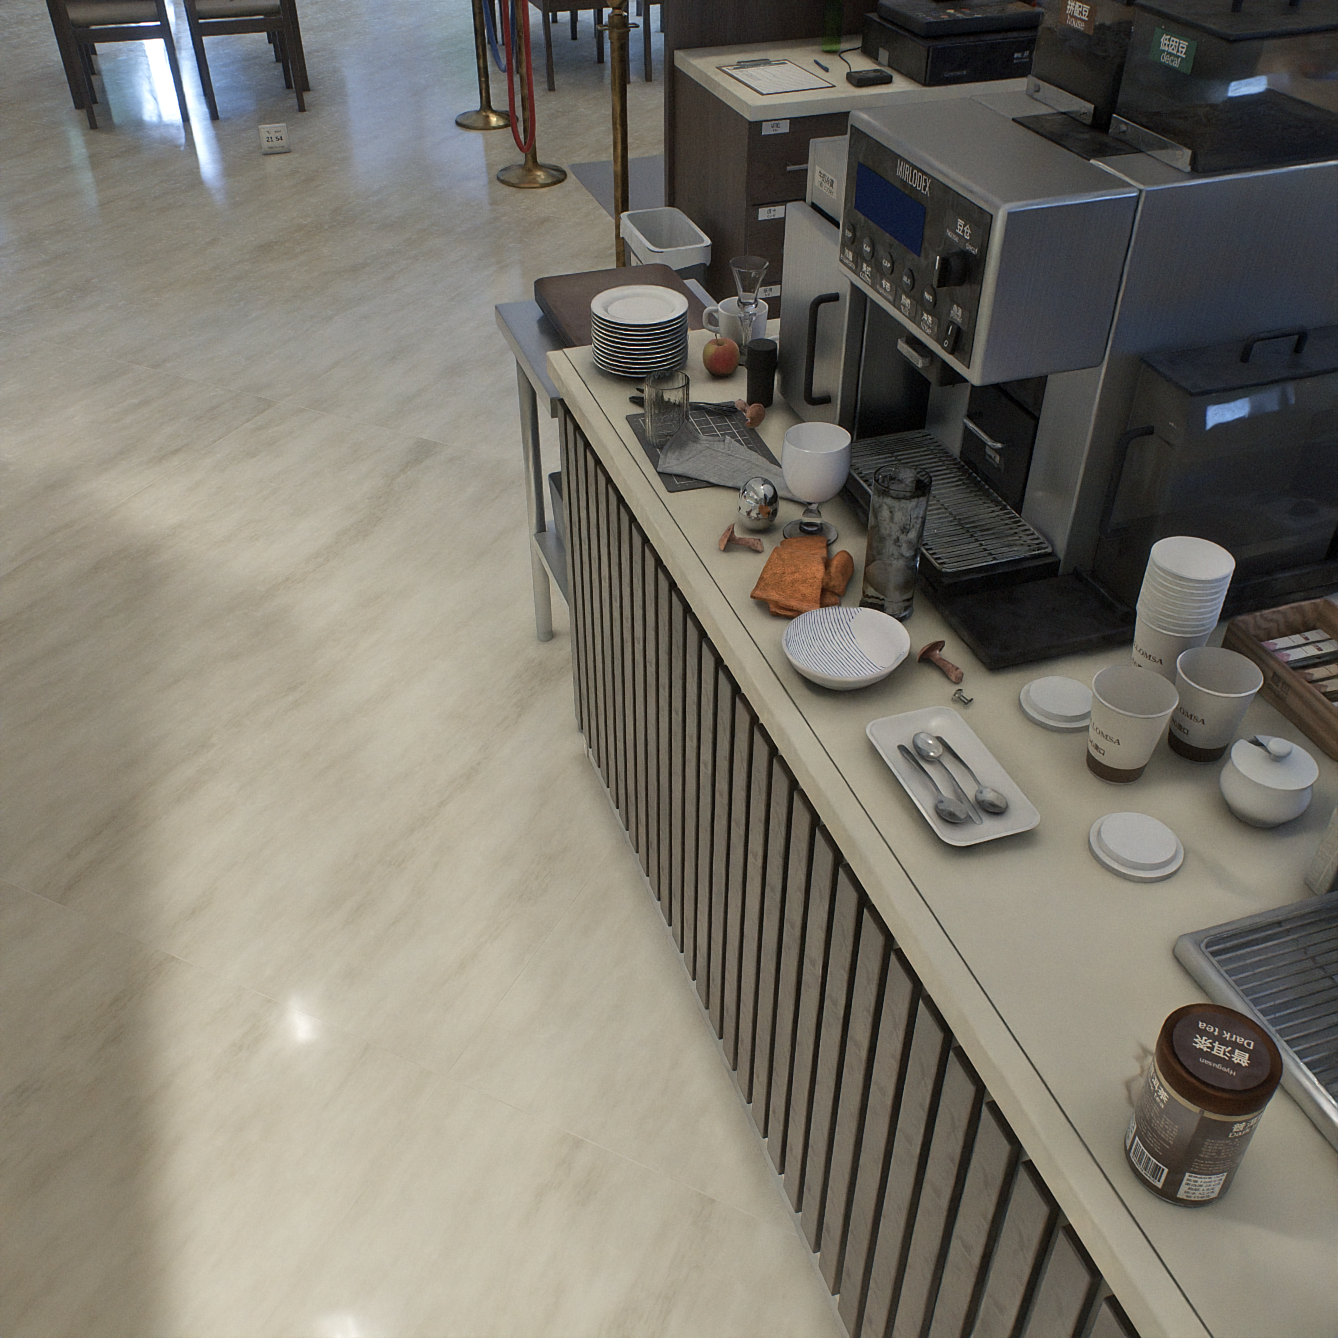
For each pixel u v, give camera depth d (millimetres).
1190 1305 955
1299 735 1442
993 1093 1125
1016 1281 1173
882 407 1883
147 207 5427
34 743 2805
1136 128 1433
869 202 1559
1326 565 1596
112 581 3286
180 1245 1932
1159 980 1179
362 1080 2149
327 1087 2139
